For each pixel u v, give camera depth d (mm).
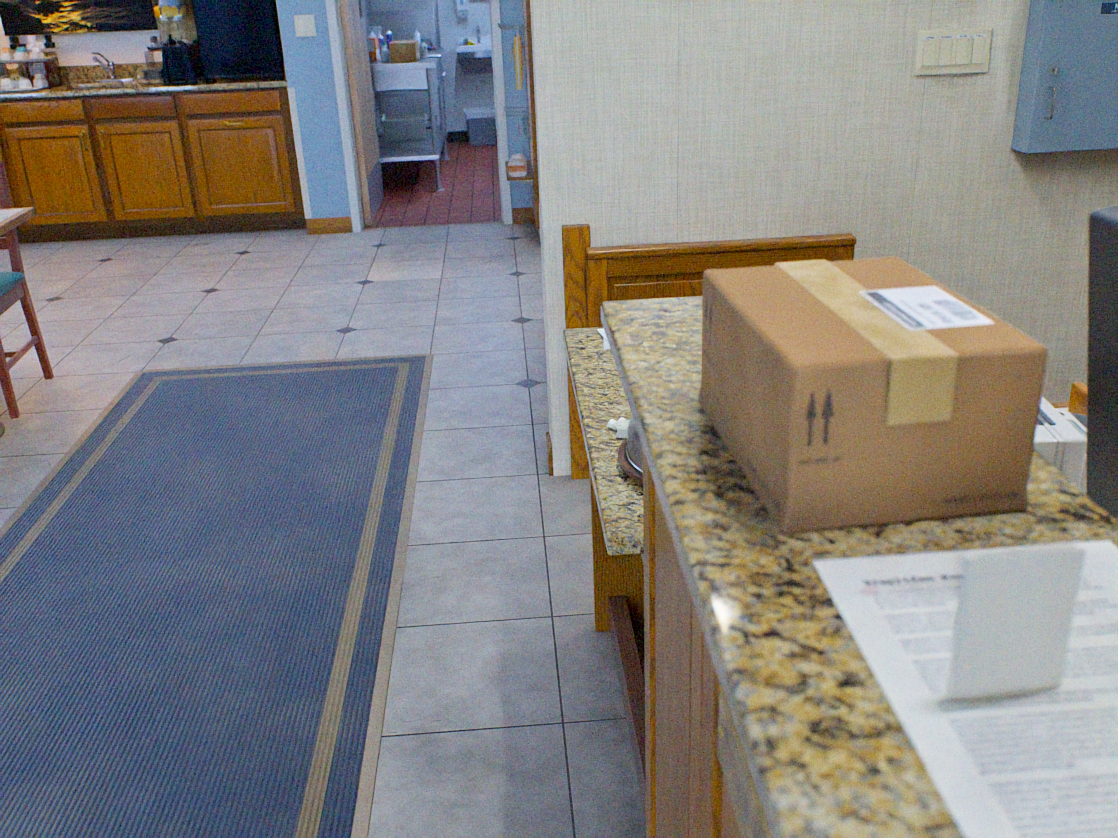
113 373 4332
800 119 2913
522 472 3335
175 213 6514
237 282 5569
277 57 6281
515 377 4115
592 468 1623
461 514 3092
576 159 2915
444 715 2258
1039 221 3078
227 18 6182
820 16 2808
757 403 785
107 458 3554
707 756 1001
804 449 726
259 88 6274
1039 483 812
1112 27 2779
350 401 3948
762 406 774
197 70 6330
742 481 834
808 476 736
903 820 501
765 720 571
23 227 6503
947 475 749
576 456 3241
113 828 1991
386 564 2846
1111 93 2849
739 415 837
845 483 742
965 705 575
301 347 4547
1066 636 572
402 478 3328
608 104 2862
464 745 2168
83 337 4793
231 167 6428
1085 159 3014
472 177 8152
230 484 3334
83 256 6237
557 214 2973
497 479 3296
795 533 755
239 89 6268
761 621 656
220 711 2298
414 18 9428
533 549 2890
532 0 2744
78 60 6705
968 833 491
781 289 866
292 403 3951
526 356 4333
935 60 2869
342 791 2059
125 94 6236
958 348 721
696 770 1075
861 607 665
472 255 5910
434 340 4567
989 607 557
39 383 4255
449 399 3929
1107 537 734
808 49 2840
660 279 2998
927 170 2995
